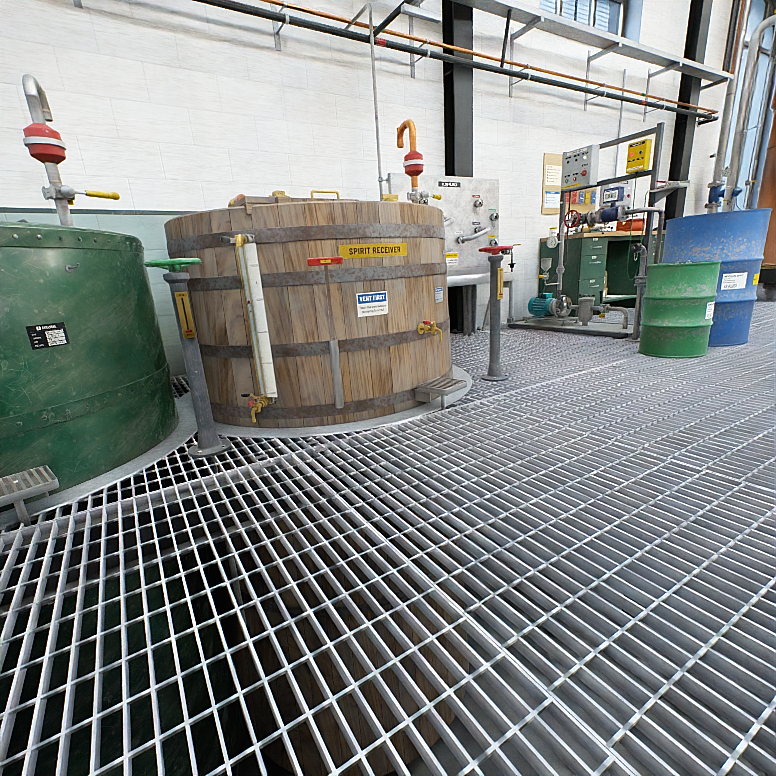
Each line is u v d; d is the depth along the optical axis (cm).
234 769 248.3
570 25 412.4
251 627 241.0
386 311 194.6
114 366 164.5
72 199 162.0
